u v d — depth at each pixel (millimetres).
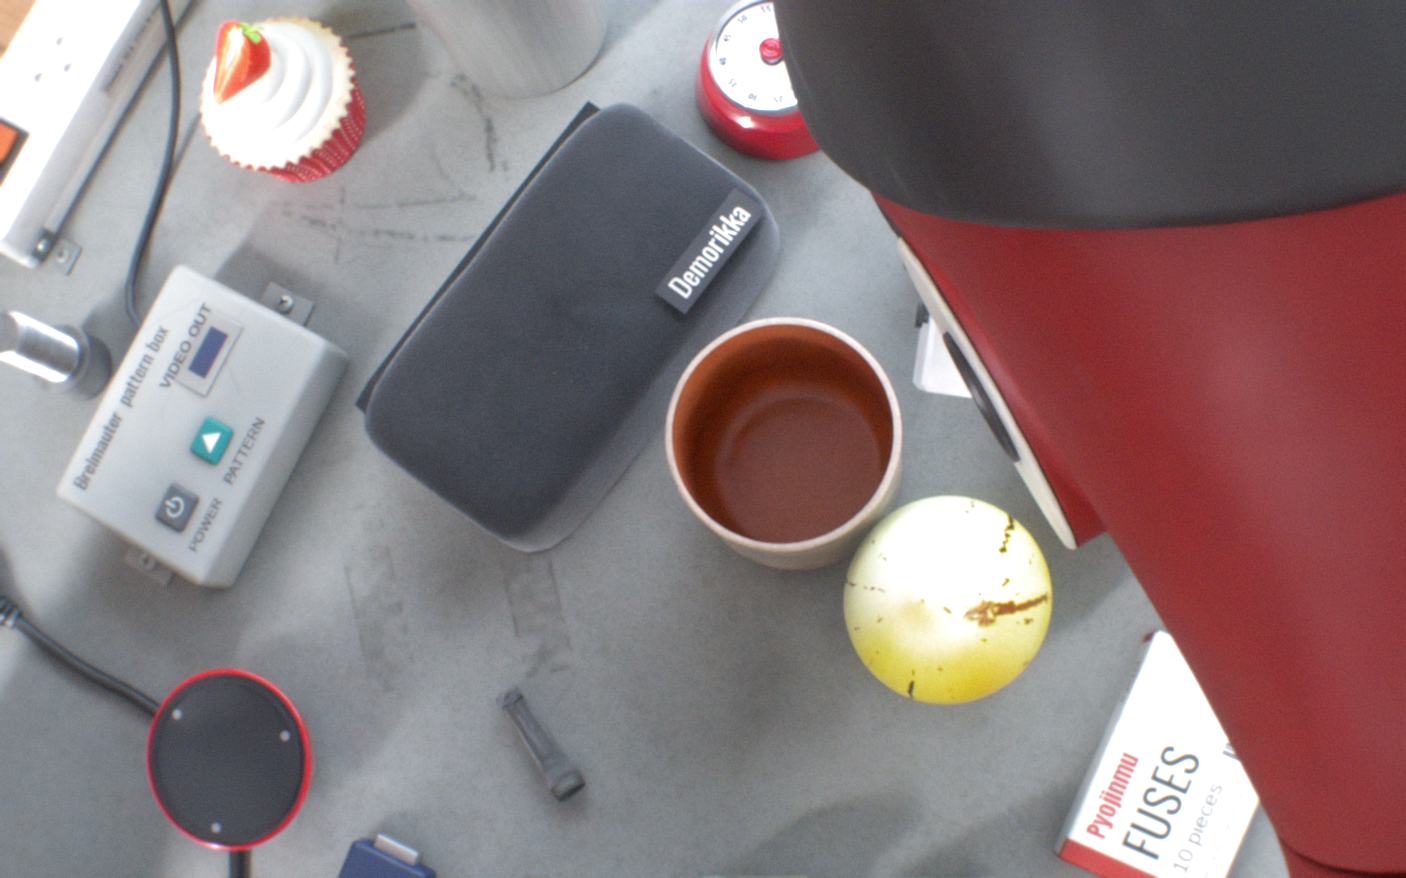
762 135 594
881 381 506
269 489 593
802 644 572
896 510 522
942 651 473
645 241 568
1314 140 116
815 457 583
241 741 550
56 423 626
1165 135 121
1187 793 520
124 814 589
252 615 599
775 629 574
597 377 560
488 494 557
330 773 583
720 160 613
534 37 574
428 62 637
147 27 636
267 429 579
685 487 511
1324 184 117
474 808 574
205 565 573
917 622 468
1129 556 160
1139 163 123
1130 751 525
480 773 576
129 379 591
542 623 585
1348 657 134
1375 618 130
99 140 641
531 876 566
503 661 584
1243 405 131
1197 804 519
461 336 569
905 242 197
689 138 616
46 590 612
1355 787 139
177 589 605
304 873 576
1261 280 125
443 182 625
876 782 558
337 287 622
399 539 598
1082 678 557
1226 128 119
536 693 580
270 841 580
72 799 593
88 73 620
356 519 601
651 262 567
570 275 569
